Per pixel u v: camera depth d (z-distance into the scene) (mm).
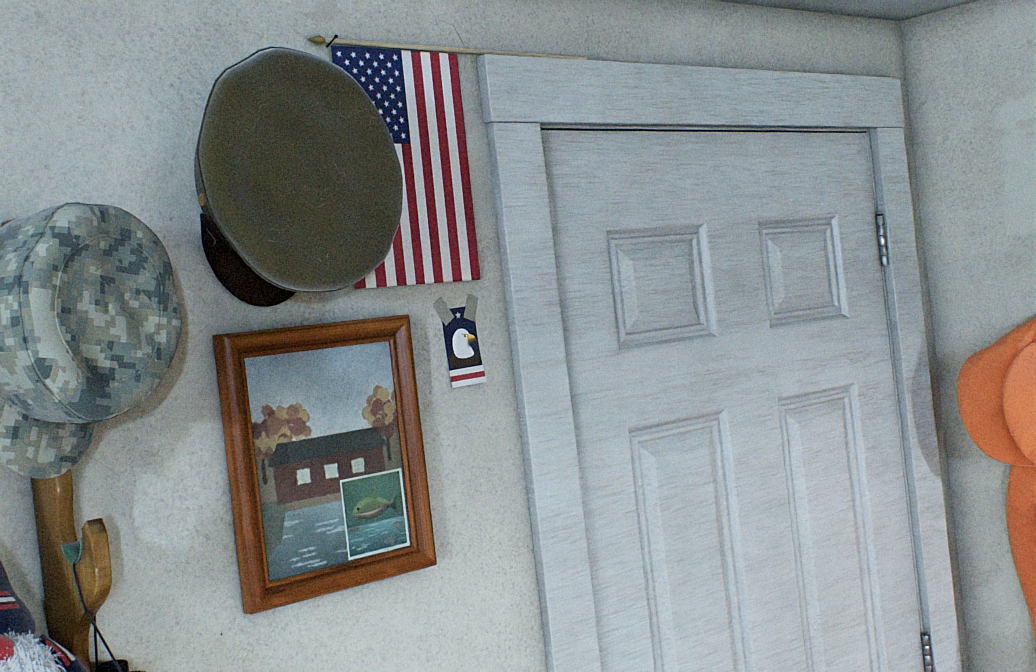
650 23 2064
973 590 2526
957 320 2500
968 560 2528
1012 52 2375
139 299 1288
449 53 1793
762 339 2195
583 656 1861
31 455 1271
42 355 1191
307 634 1590
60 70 1434
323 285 1470
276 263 1431
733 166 2175
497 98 1820
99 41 1465
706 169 2129
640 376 1998
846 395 2348
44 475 1284
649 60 2056
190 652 1489
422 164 1745
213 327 1534
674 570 2021
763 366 2192
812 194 2312
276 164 1451
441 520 1733
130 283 1279
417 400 1690
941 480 2521
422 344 1732
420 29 1763
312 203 1473
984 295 2455
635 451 1989
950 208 2490
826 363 2307
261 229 1425
